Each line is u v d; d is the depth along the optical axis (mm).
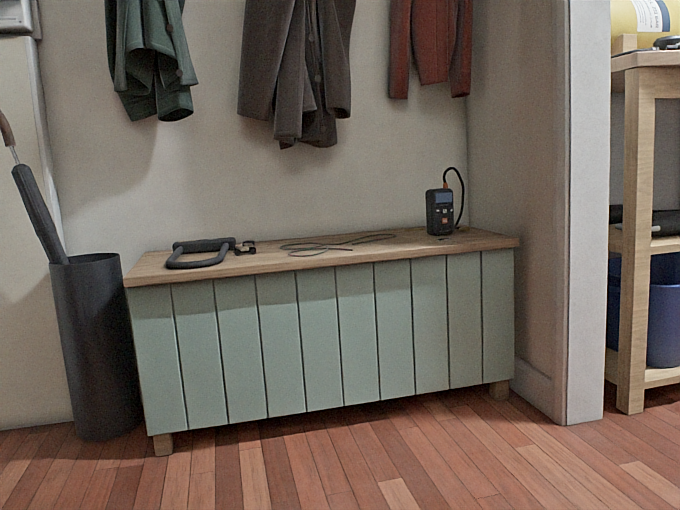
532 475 1107
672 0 1492
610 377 1379
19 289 1399
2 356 1415
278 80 1387
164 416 1250
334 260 1254
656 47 1240
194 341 1238
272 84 1379
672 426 1254
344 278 1292
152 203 1500
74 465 1253
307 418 1426
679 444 1176
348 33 1495
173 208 1514
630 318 1286
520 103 1356
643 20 1447
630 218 1255
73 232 1466
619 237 1408
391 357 1351
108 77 1424
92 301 1309
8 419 1443
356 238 1512
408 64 1505
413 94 1612
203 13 1451
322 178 1593
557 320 1268
